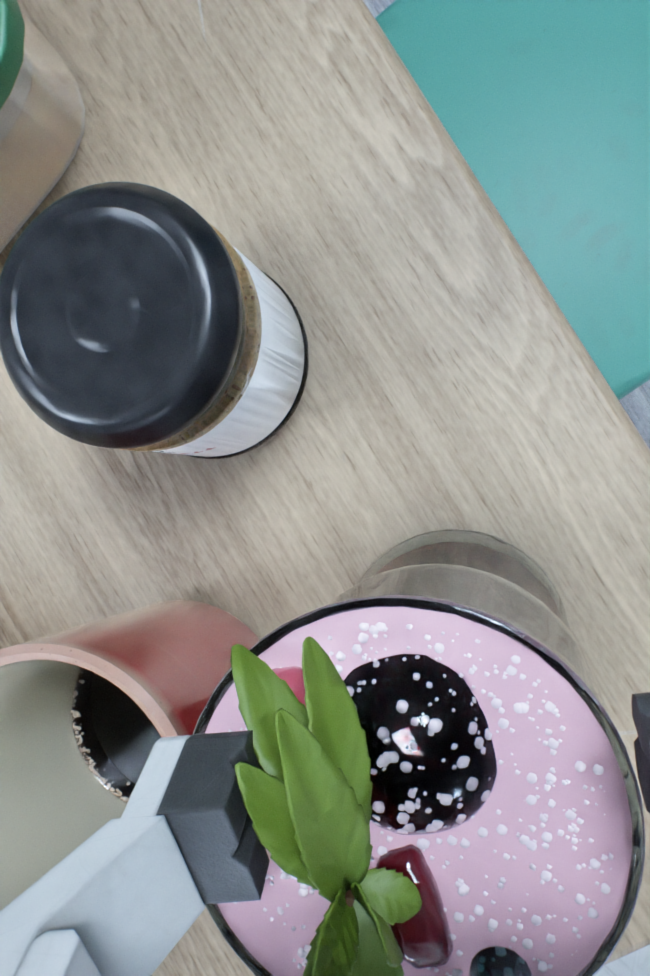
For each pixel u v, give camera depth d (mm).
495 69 521
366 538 268
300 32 260
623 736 256
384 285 260
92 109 276
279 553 274
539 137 518
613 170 511
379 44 255
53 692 255
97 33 274
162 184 273
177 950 293
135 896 98
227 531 278
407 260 258
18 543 294
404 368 261
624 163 509
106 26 273
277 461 272
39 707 249
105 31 273
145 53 271
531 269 252
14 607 297
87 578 290
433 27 527
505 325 254
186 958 293
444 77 528
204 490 278
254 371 212
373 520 267
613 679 255
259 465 273
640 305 514
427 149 254
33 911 90
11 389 290
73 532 289
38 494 291
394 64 255
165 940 103
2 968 84
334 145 260
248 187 267
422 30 529
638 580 251
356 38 256
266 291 223
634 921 259
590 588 254
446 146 254
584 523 253
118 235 190
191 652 224
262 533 275
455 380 258
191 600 282
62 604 292
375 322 262
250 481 275
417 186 256
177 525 281
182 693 201
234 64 265
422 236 257
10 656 193
